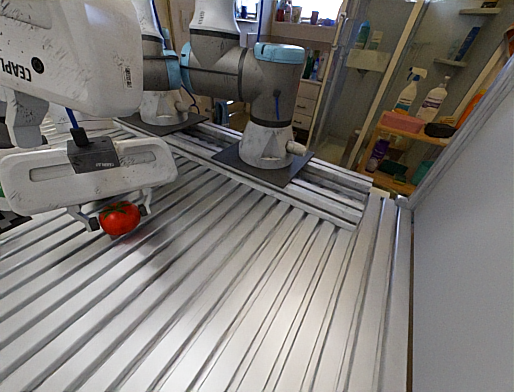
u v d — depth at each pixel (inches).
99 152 8.68
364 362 9.08
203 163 19.93
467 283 8.19
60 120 9.78
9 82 5.08
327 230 14.97
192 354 8.78
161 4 53.67
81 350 8.57
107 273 11.16
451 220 11.34
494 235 7.97
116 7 4.66
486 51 53.04
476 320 7.06
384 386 8.51
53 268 11.11
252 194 17.41
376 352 9.43
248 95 14.93
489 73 45.61
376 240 14.69
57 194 10.44
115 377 8.03
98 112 5.01
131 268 11.51
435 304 9.48
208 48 13.64
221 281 11.35
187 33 62.61
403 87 82.09
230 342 9.23
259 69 13.72
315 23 86.64
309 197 15.38
